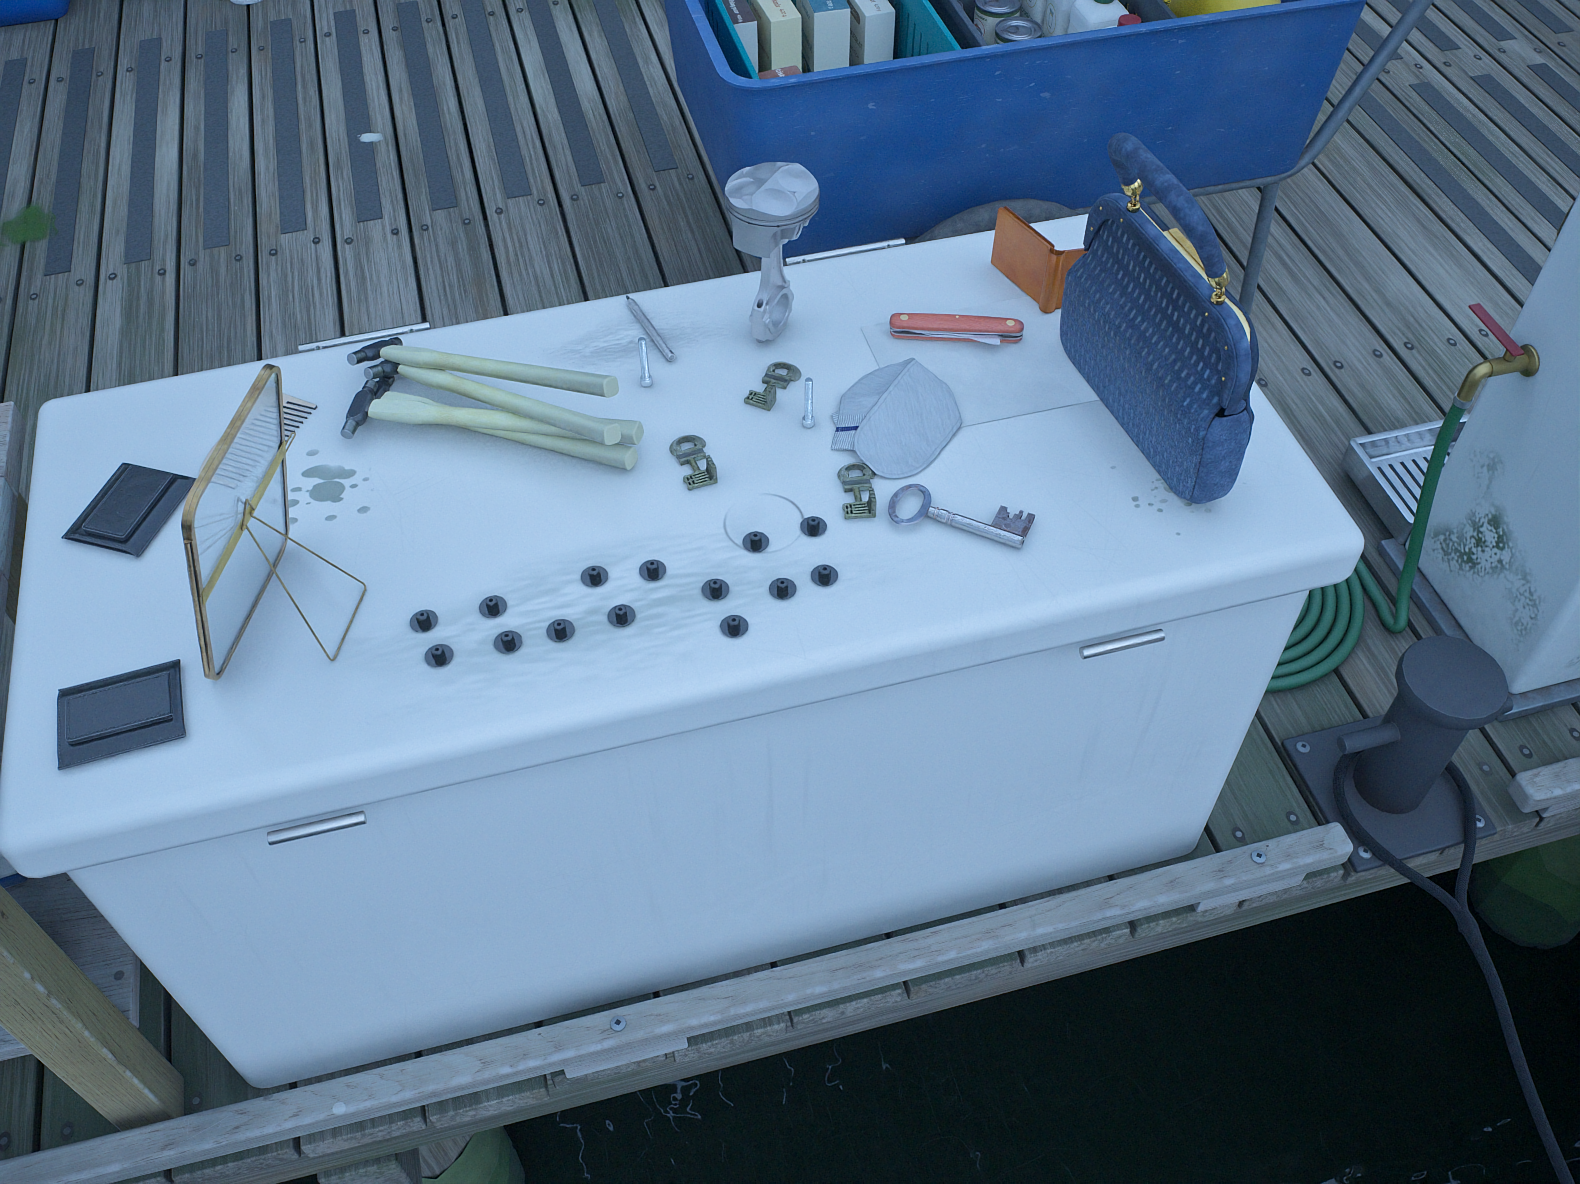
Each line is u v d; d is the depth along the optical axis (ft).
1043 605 3.975
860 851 4.866
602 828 4.304
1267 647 4.539
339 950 4.450
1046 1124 8.366
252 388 3.462
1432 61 9.498
